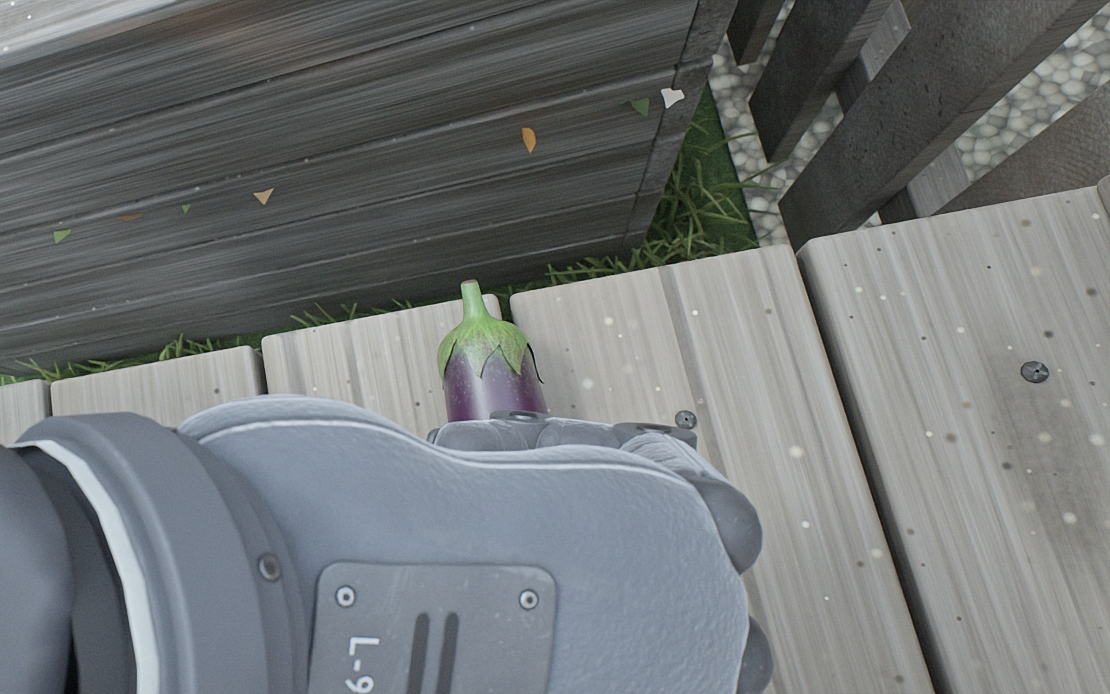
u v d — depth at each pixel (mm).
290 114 629
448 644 150
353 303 1148
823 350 336
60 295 980
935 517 313
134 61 542
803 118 910
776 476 332
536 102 661
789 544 326
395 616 149
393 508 152
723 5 552
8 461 130
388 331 393
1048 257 317
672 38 584
